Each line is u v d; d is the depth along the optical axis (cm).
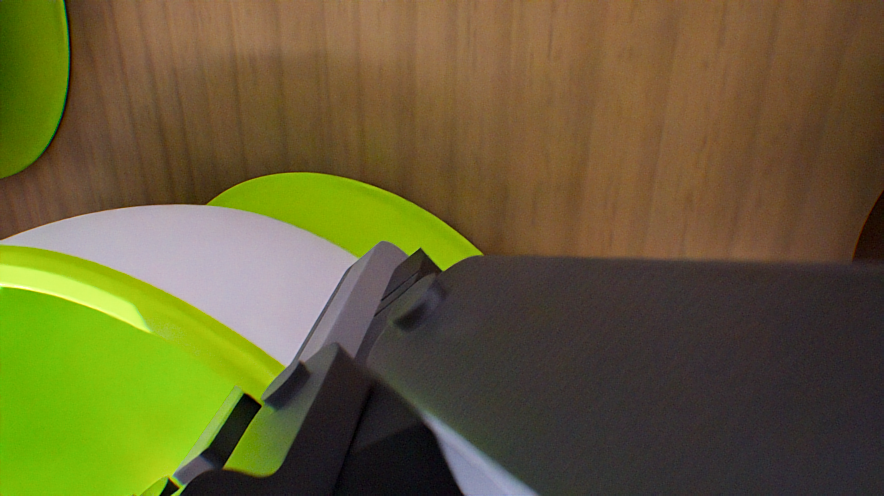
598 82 12.9
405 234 15.3
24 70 17.6
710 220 13.1
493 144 14.2
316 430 5.7
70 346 17.2
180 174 18.0
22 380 16.8
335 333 8.2
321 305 10.4
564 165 13.8
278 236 11.7
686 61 12.1
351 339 8.4
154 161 18.1
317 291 10.6
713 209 13.0
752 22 11.5
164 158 18.0
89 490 18.6
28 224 21.3
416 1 13.6
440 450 5.5
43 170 20.0
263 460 5.7
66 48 17.5
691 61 12.1
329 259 11.7
